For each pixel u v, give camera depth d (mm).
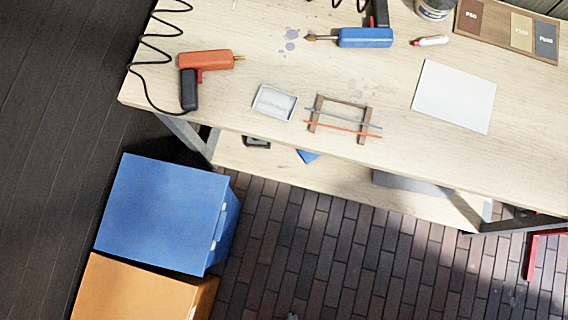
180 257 1137
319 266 1686
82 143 1048
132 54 1191
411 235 1721
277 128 890
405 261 1688
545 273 1666
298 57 932
